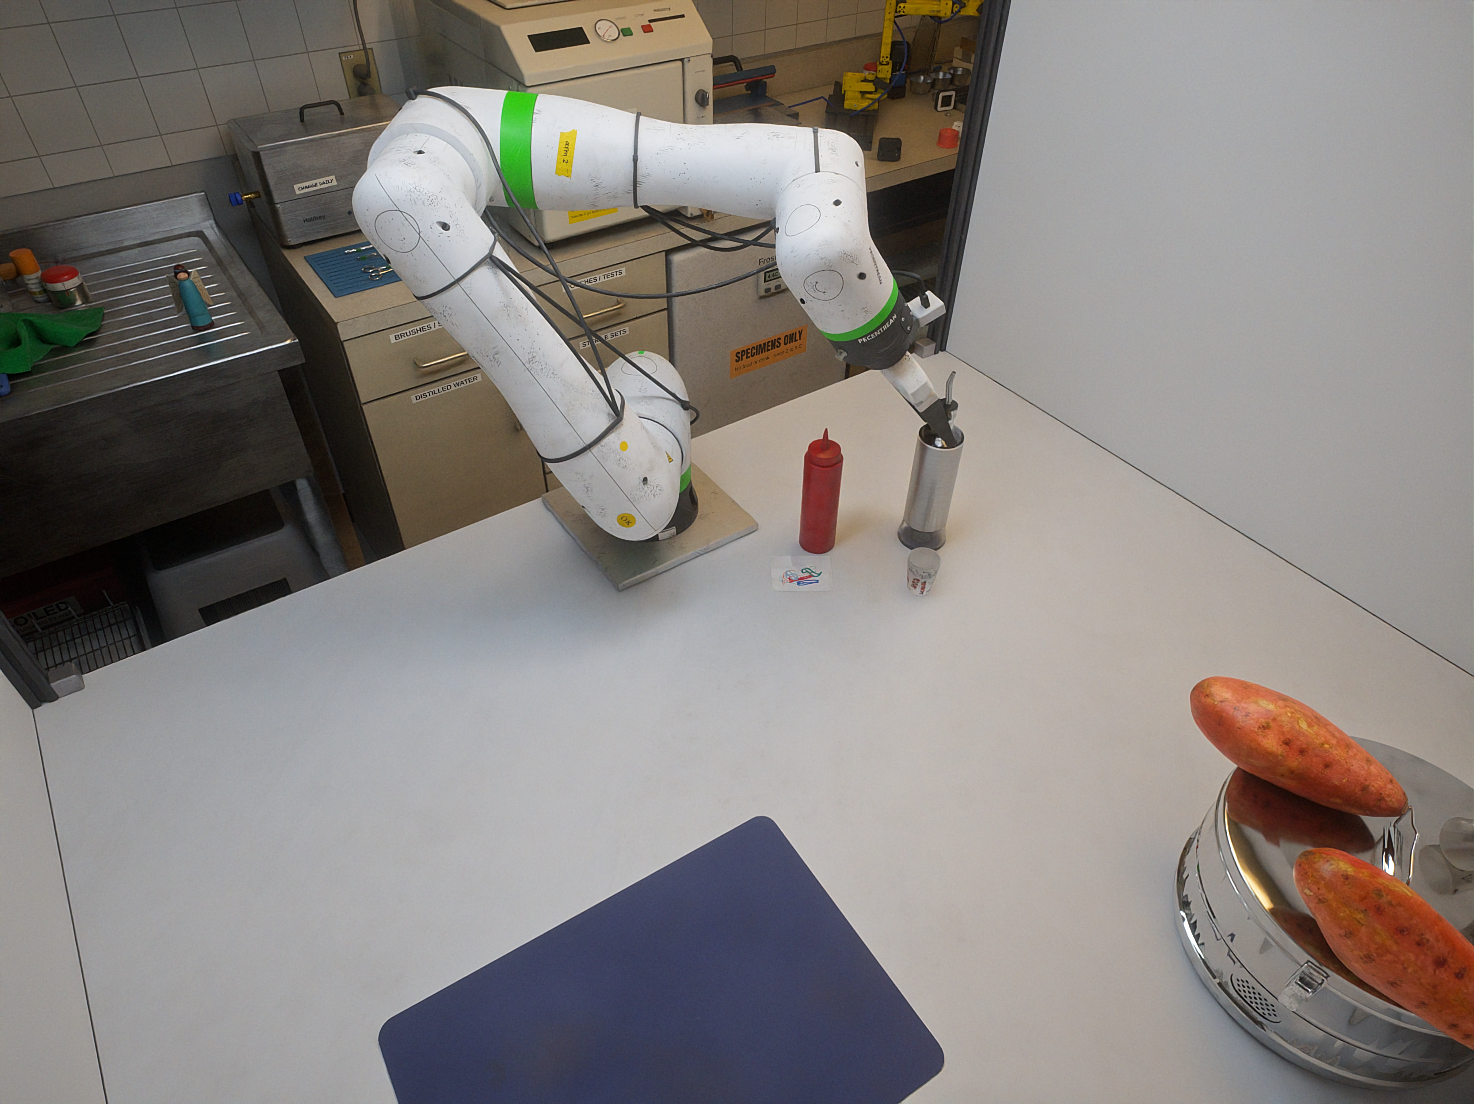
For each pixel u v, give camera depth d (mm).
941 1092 873
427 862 1035
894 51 2649
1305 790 888
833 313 1054
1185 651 1278
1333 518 1329
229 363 1634
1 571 1619
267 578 2038
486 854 1043
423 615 1307
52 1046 800
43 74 1751
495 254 977
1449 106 1041
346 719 1175
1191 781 1125
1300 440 1325
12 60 1715
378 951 962
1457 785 934
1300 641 1294
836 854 1049
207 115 1934
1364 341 1206
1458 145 1048
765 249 2192
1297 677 1247
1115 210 1427
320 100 2036
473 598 1333
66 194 1878
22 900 878
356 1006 922
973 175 1612
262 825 1065
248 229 2104
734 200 1086
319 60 1993
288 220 1869
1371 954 750
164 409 1622
